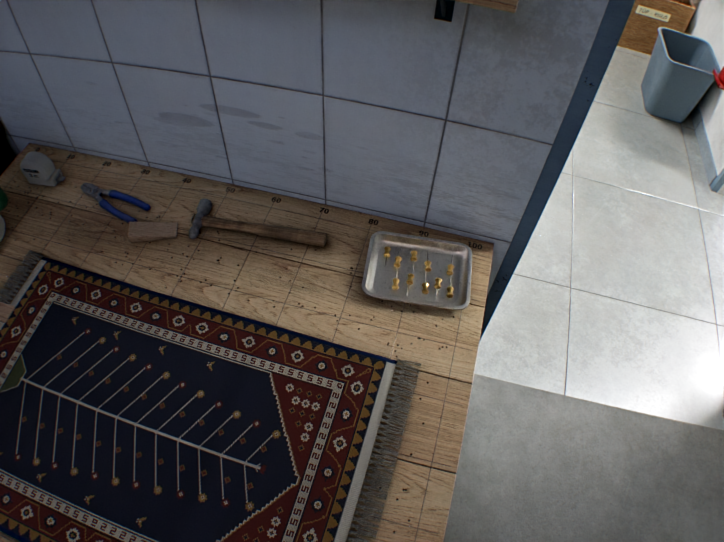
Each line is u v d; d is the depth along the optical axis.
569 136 0.754
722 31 2.229
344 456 0.747
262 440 0.755
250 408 0.782
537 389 1.610
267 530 0.683
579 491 1.428
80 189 1.035
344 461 0.742
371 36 0.709
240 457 0.739
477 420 1.548
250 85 0.836
